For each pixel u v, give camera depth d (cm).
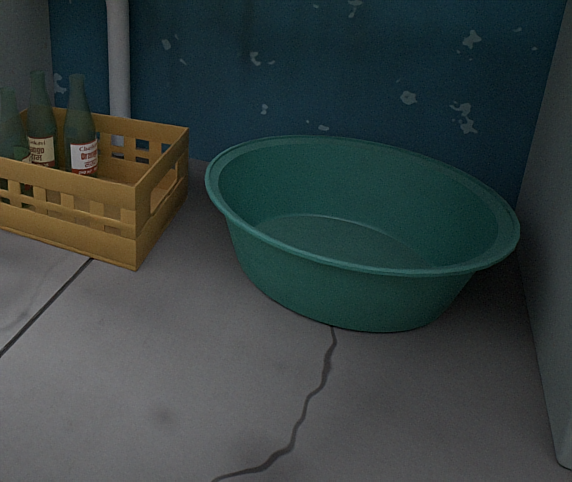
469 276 56.2
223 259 73.5
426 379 53.4
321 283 57.4
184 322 62.9
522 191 72.4
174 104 102.0
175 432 49.9
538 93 70.3
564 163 55.8
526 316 60.3
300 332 60.3
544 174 62.8
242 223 60.6
